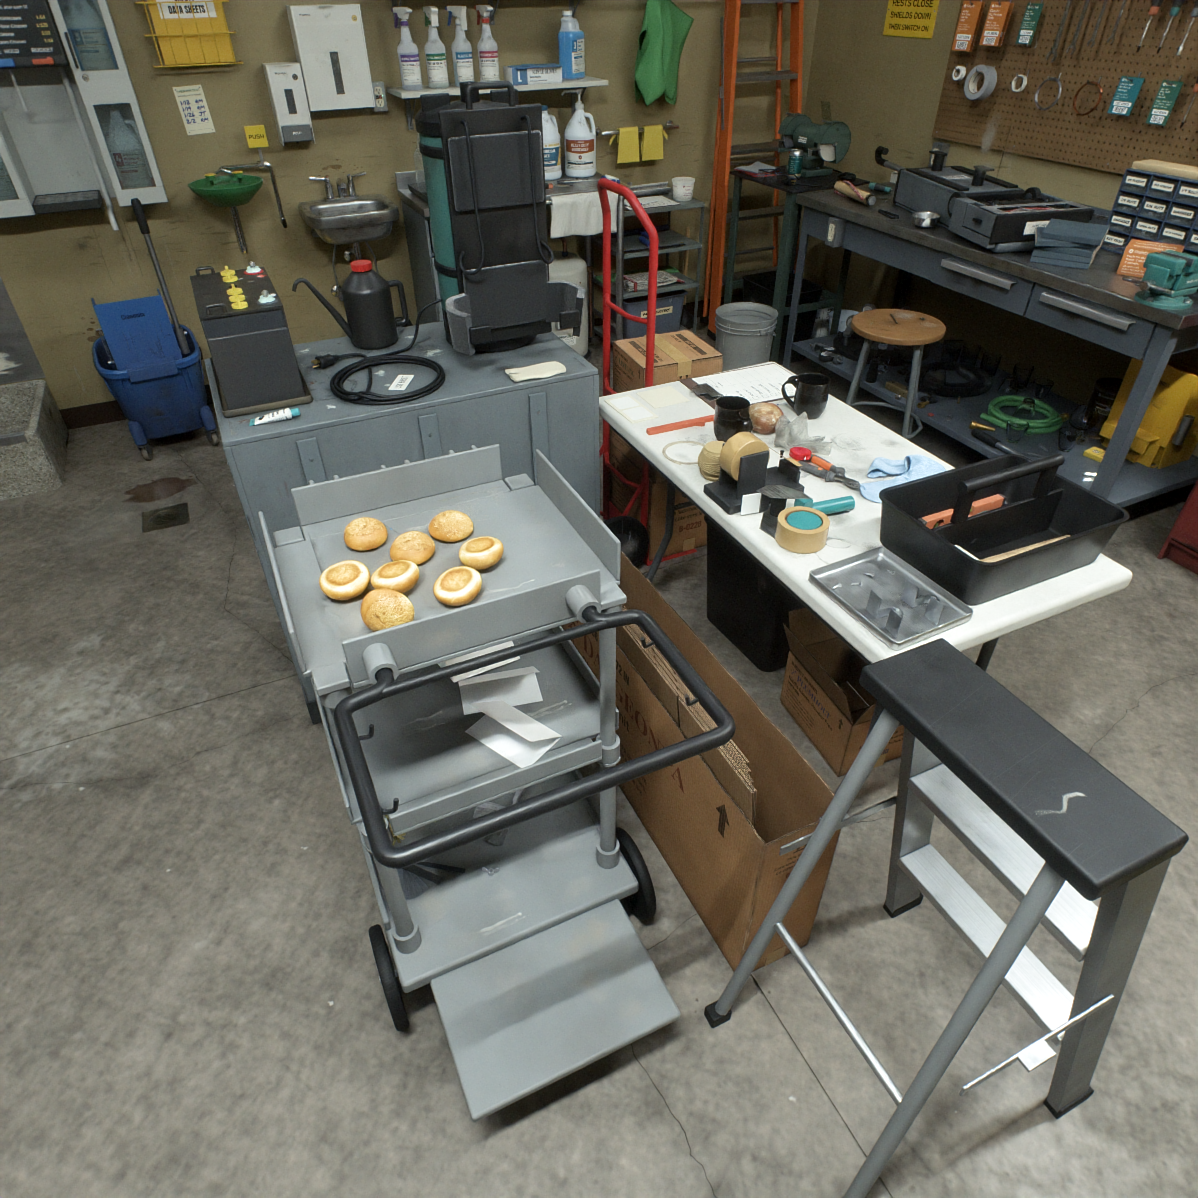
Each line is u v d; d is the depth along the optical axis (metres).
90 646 2.543
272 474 1.816
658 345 2.632
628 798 2.036
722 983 1.675
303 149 3.552
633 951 1.551
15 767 2.156
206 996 1.665
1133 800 0.925
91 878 1.887
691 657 1.878
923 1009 1.629
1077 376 3.424
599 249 4.394
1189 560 2.790
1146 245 2.554
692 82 4.109
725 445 1.721
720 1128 1.465
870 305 3.934
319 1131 1.469
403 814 1.298
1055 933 1.126
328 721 1.513
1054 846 0.882
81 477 3.407
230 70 3.292
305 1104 1.504
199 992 1.672
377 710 1.535
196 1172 1.420
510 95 1.764
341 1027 1.613
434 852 0.850
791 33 4.036
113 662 2.483
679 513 2.798
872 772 2.111
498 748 1.455
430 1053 1.573
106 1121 1.485
